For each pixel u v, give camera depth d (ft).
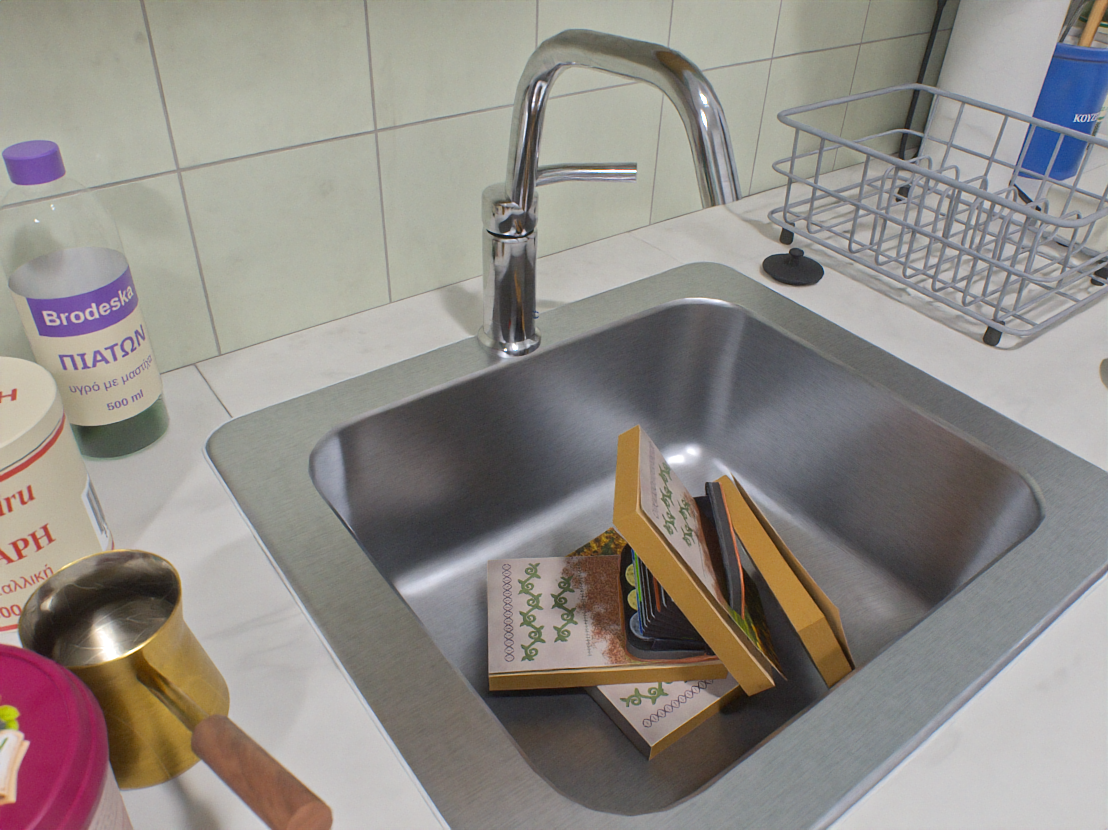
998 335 2.326
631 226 2.857
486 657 2.125
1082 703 1.413
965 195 3.240
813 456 2.403
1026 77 2.969
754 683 1.887
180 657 1.218
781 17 2.783
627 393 2.530
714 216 2.988
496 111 2.312
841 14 2.953
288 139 2.004
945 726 1.367
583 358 2.347
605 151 2.620
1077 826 1.237
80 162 1.755
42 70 1.629
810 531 2.446
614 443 2.602
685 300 2.488
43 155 1.504
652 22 2.476
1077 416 2.089
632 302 2.459
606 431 2.552
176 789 1.246
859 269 2.696
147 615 1.328
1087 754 1.335
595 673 1.964
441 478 2.228
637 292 2.508
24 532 1.371
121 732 1.180
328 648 1.457
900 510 2.213
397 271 2.383
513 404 2.264
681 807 1.246
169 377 2.098
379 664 1.433
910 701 1.403
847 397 2.247
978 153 2.905
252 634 1.481
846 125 3.295
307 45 1.919
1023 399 2.141
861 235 2.906
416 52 2.086
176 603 1.175
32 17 1.575
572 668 1.963
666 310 2.466
